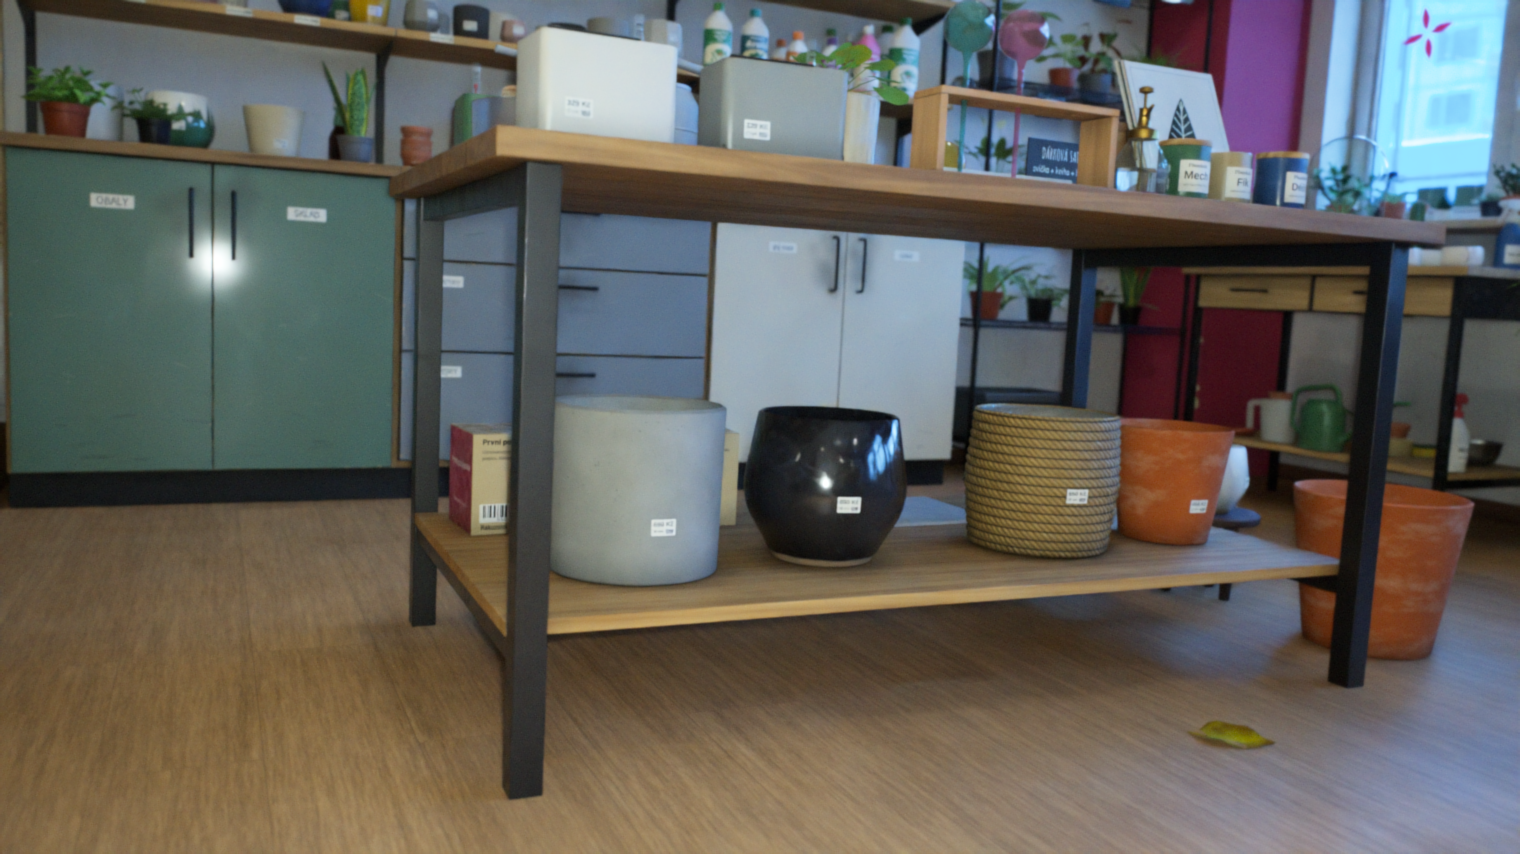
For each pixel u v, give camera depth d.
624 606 1.491
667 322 3.434
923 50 4.201
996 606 2.384
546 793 1.404
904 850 1.303
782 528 1.739
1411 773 1.602
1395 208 3.971
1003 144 4.044
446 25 3.396
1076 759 1.592
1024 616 2.318
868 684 1.861
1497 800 1.524
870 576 1.719
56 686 1.676
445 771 1.452
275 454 3.035
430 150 3.405
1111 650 2.114
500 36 3.351
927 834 1.345
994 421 1.916
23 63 3.099
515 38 3.336
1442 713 1.858
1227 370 4.440
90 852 1.210
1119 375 4.740
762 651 2.005
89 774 1.393
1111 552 1.977
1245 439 3.814
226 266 2.937
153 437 2.914
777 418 1.738
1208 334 4.380
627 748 1.553
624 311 3.376
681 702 1.737
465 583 1.616
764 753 1.559
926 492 3.777
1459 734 1.766
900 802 1.428
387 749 1.511
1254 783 1.540
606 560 1.587
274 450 3.033
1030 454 1.877
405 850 1.247
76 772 1.397
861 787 1.466
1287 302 3.613
